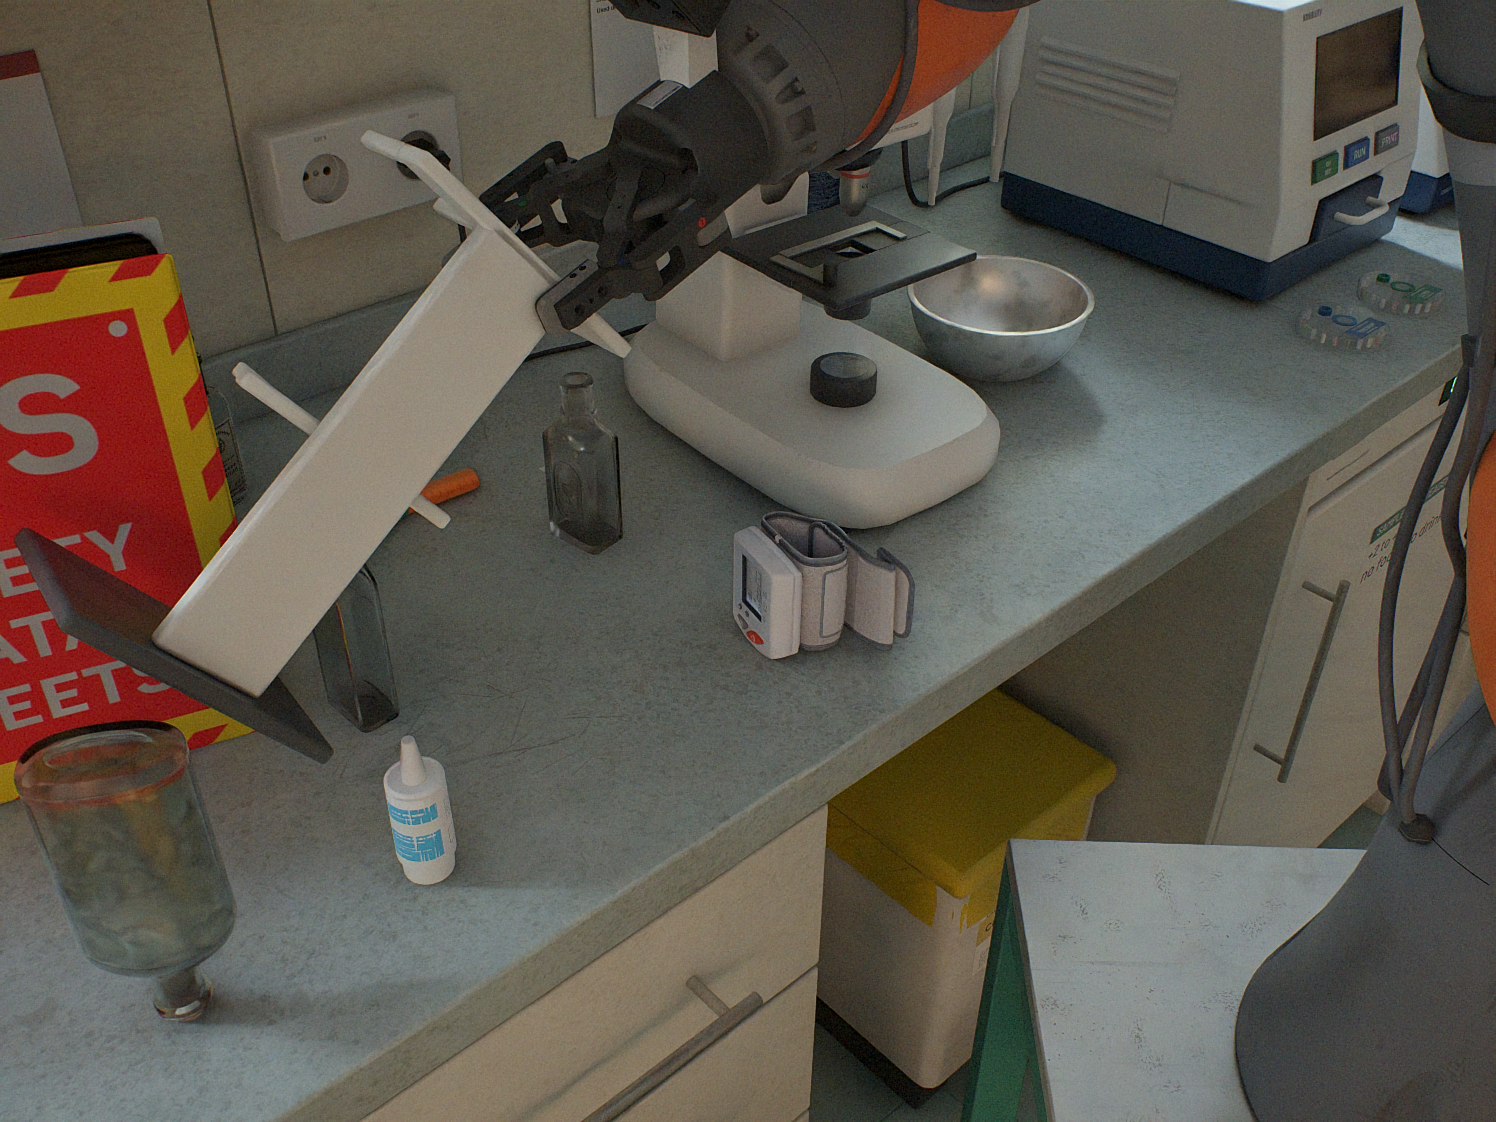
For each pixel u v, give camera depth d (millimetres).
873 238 1060
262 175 1099
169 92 1034
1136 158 1392
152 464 751
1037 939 908
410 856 760
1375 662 1686
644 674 921
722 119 733
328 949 741
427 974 728
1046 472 1124
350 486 670
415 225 1223
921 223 1531
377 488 679
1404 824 709
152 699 827
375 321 1219
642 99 736
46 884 775
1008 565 1022
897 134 962
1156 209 1398
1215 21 1276
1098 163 1427
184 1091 673
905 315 1350
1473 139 534
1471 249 565
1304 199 1322
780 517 942
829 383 1084
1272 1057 801
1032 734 1581
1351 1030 746
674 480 1111
